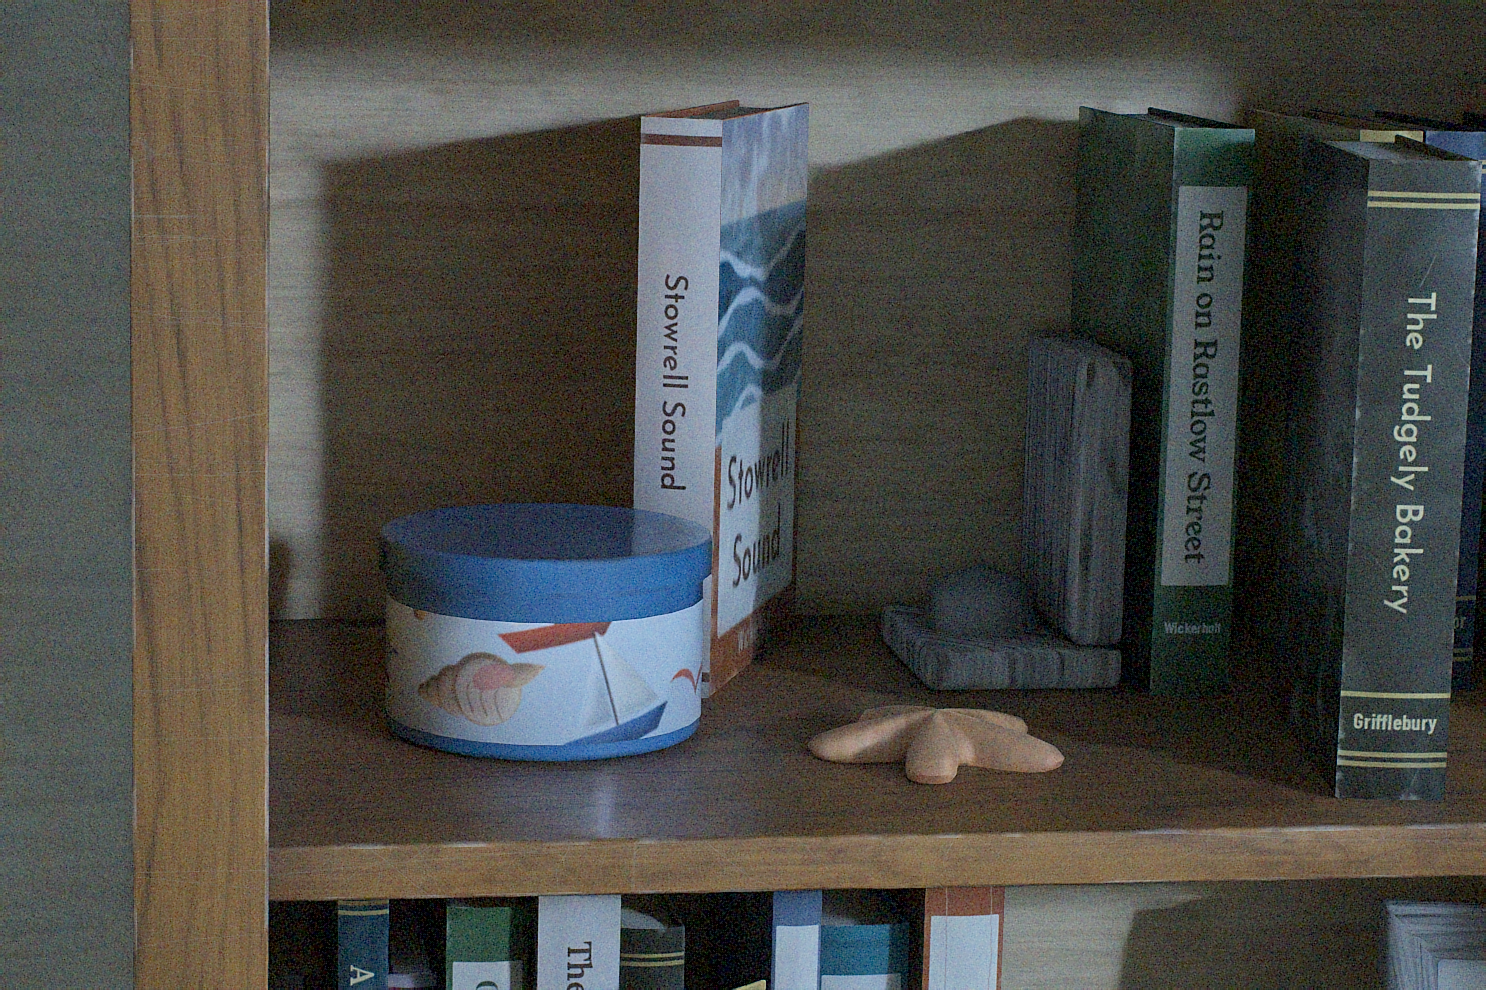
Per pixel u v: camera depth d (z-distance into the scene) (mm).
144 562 1020
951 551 1435
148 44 995
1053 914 1469
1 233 1374
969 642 1303
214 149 1003
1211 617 1292
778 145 1321
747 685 1295
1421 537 1133
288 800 1113
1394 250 1118
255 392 1017
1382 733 1144
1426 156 1174
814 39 1390
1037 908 1468
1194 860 1107
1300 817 1123
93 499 1397
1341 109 1430
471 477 1398
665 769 1165
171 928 1040
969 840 1094
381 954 1253
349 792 1125
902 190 1407
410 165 1373
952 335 1420
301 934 1348
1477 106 1439
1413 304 1120
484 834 1078
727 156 1246
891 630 1352
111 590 1405
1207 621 1292
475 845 1069
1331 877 1117
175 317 1009
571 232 1388
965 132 1407
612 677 1169
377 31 1362
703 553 1193
